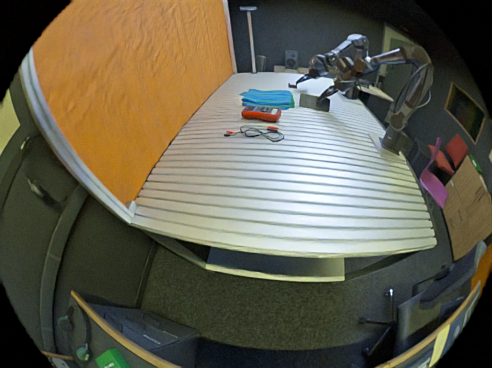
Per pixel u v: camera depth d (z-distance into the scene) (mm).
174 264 1125
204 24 538
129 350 234
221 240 321
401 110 295
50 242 306
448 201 806
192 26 456
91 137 237
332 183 379
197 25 490
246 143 513
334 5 809
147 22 233
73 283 396
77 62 113
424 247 227
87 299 453
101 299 559
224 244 319
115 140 312
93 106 215
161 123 496
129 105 329
